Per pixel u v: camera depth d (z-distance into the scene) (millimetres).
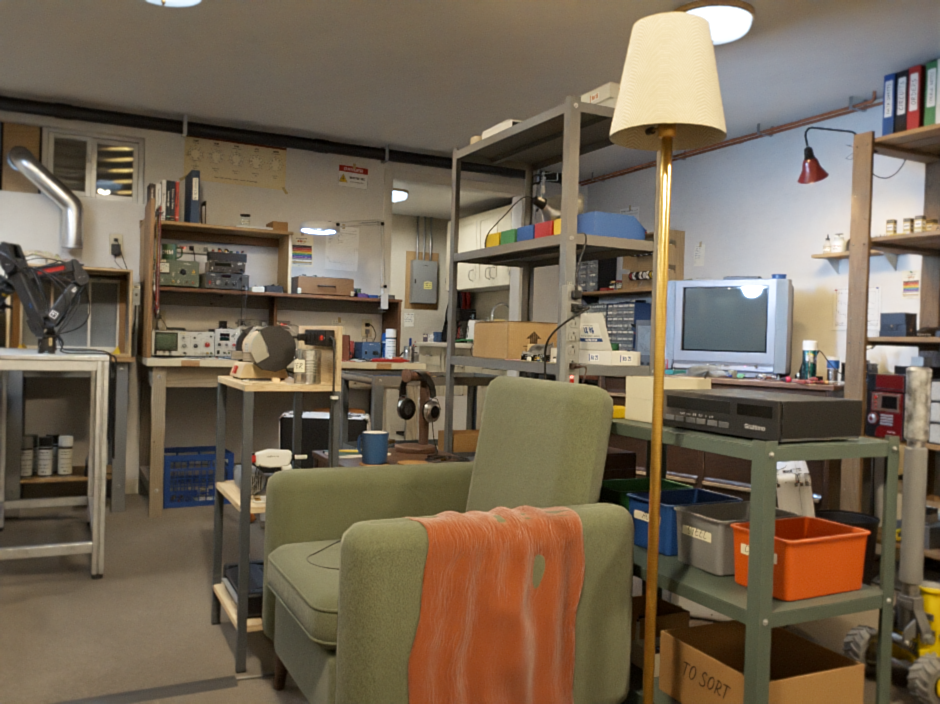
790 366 4004
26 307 3170
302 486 2139
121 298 4503
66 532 3789
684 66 1556
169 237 4750
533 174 3224
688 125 1734
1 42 3526
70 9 3136
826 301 4169
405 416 2886
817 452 1685
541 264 3150
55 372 4131
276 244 5027
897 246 3463
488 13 3048
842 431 1761
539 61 3551
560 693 1718
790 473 2788
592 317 2519
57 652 2390
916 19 2979
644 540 2118
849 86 3755
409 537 1580
